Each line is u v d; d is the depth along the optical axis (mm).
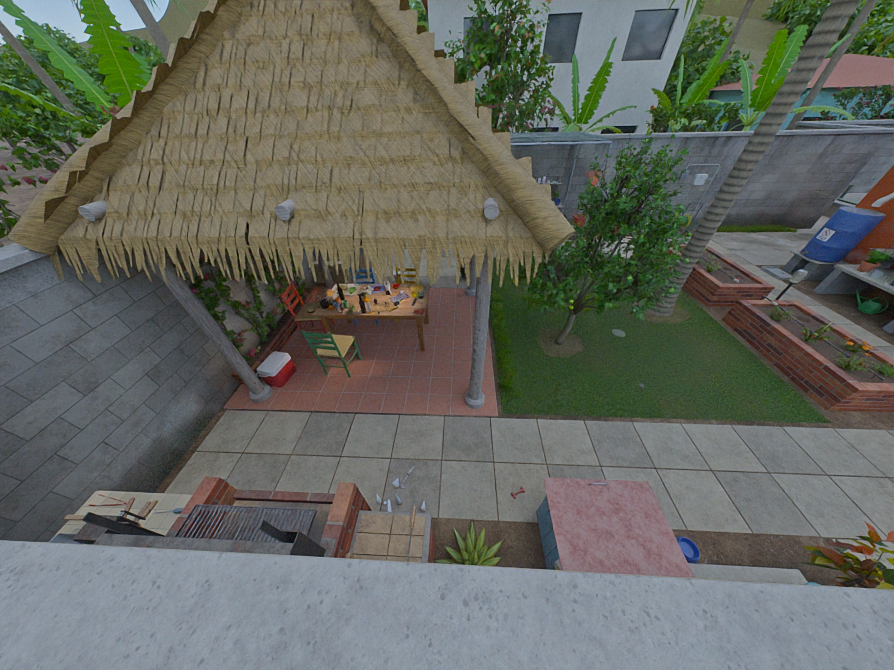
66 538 1782
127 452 2580
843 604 367
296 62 2026
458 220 1890
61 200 1930
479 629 356
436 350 4297
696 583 385
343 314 3817
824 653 336
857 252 5277
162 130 2039
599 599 375
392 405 3545
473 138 1846
